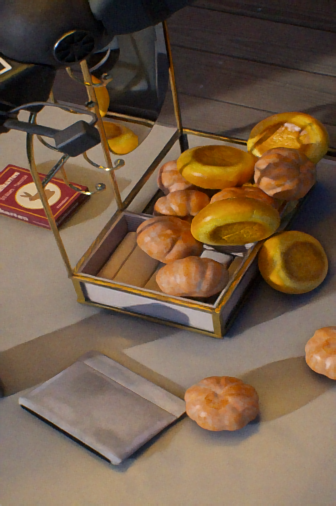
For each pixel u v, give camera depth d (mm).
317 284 1044
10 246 1123
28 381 1012
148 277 1050
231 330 1033
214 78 2265
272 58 2292
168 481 934
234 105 2207
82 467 949
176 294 992
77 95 2262
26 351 1035
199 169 1049
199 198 1067
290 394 982
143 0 762
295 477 928
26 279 1092
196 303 988
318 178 1152
